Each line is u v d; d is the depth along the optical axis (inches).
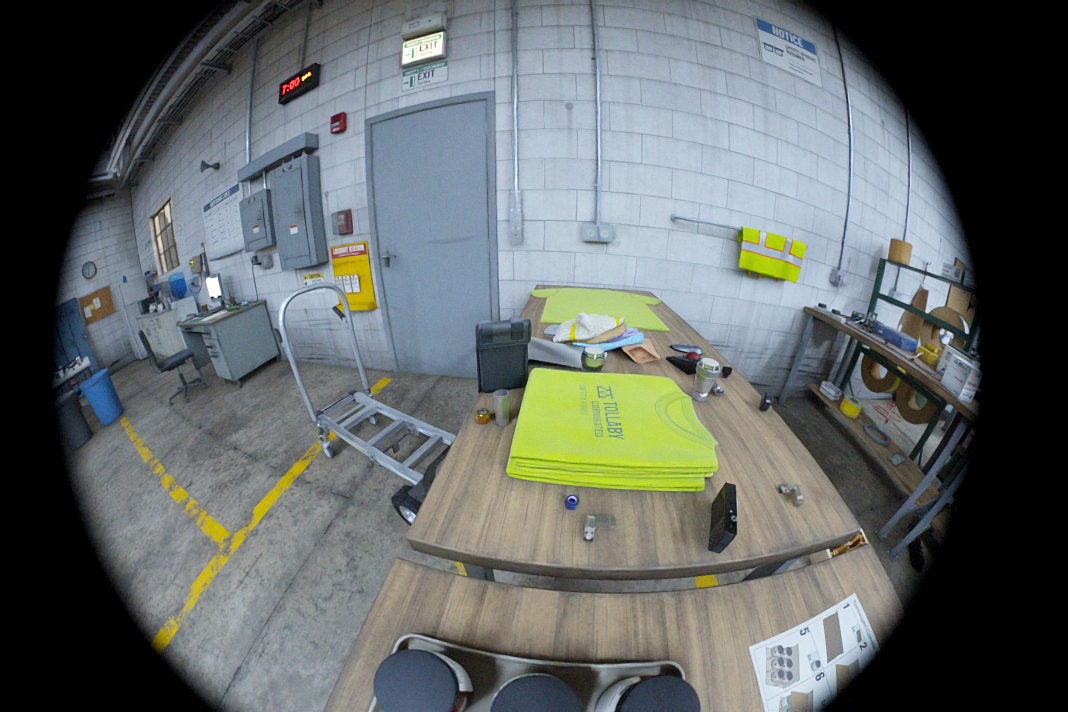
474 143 59.35
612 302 55.00
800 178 44.87
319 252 74.73
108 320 80.46
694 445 15.69
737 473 15.46
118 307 89.09
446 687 4.74
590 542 12.66
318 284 46.18
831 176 40.75
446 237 71.87
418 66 49.43
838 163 37.92
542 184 61.92
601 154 56.08
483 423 21.69
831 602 5.74
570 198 62.43
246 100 52.33
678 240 61.83
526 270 72.53
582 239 64.76
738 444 17.97
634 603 9.39
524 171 61.04
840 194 41.92
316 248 73.12
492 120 55.50
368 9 38.43
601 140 54.42
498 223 68.05
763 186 49.58
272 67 46.47
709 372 21.80
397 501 39.10
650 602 9.28
